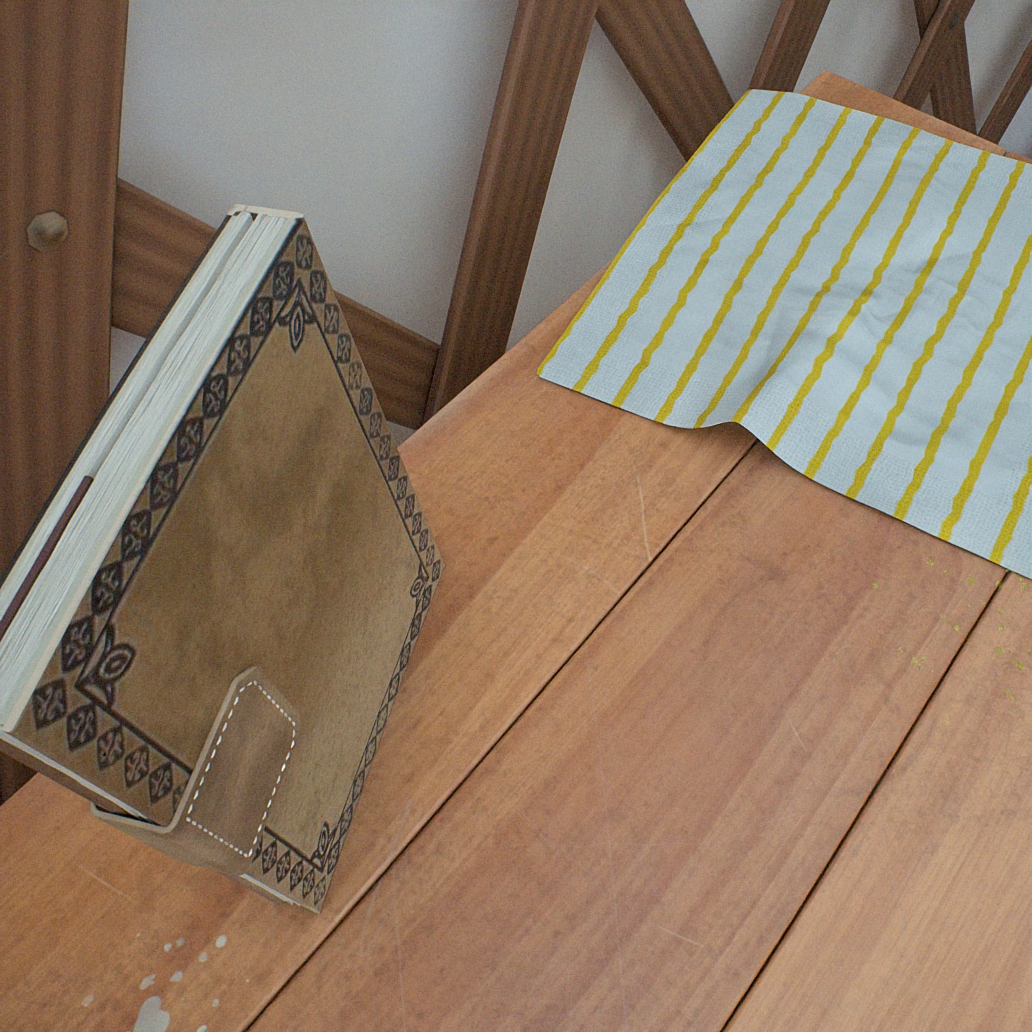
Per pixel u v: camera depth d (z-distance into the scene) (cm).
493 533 38.3
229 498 21.5
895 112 54.8
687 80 64.0
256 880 26.6
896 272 47.1
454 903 30.5
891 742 34.0
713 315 45.3
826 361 41.8
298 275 23.0
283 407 23.3
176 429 19.2
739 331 44.7
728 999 29.2
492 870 31.1
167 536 19.3
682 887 31.0
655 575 37.5
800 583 37.5
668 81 62.3
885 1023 28.9
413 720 33.9
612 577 37.4
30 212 31.8
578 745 33.6
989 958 30.0
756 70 69.7
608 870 31.3
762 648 35.9
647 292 46.0
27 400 35.1
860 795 32.9
